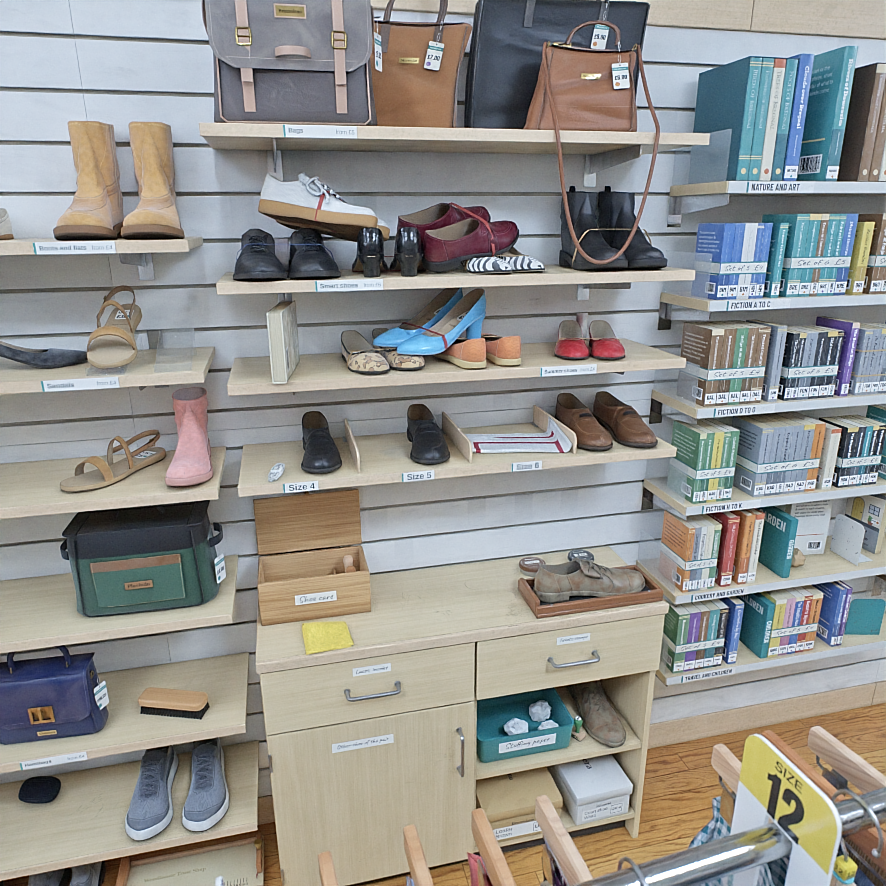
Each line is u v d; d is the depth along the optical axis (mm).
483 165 1642
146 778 1743
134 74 1424
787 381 1784
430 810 1777
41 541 1681
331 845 1736
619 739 1886
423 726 1690
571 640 1715
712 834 782
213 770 1773
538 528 1987
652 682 1846
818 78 1611
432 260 1448
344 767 1672
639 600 1746
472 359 1477
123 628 1470
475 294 1600
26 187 1440
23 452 1597
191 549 1507
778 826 554
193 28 1423
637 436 1647
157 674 1795
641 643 1772
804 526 2092
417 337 1505
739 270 1654
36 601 1577
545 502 1966
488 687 1700
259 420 1703
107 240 1269
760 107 1522
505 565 1951
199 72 1449
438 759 1732
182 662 1843
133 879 1881
